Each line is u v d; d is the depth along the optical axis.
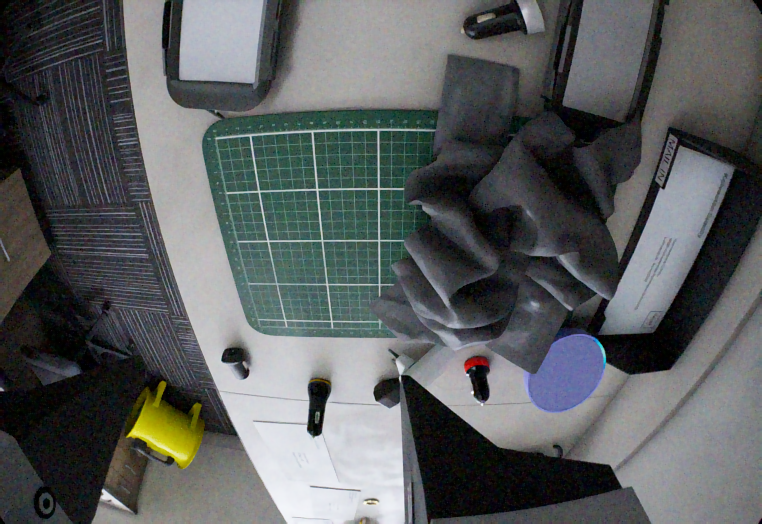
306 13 0.235
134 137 1.180
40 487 0.053
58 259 1.522
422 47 0.251
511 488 0.059
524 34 0.225
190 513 1.955
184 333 1.805
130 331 1.820
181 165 0.305
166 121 0.280
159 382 2.103
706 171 0.288
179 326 1.774
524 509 0.052
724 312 0.314
